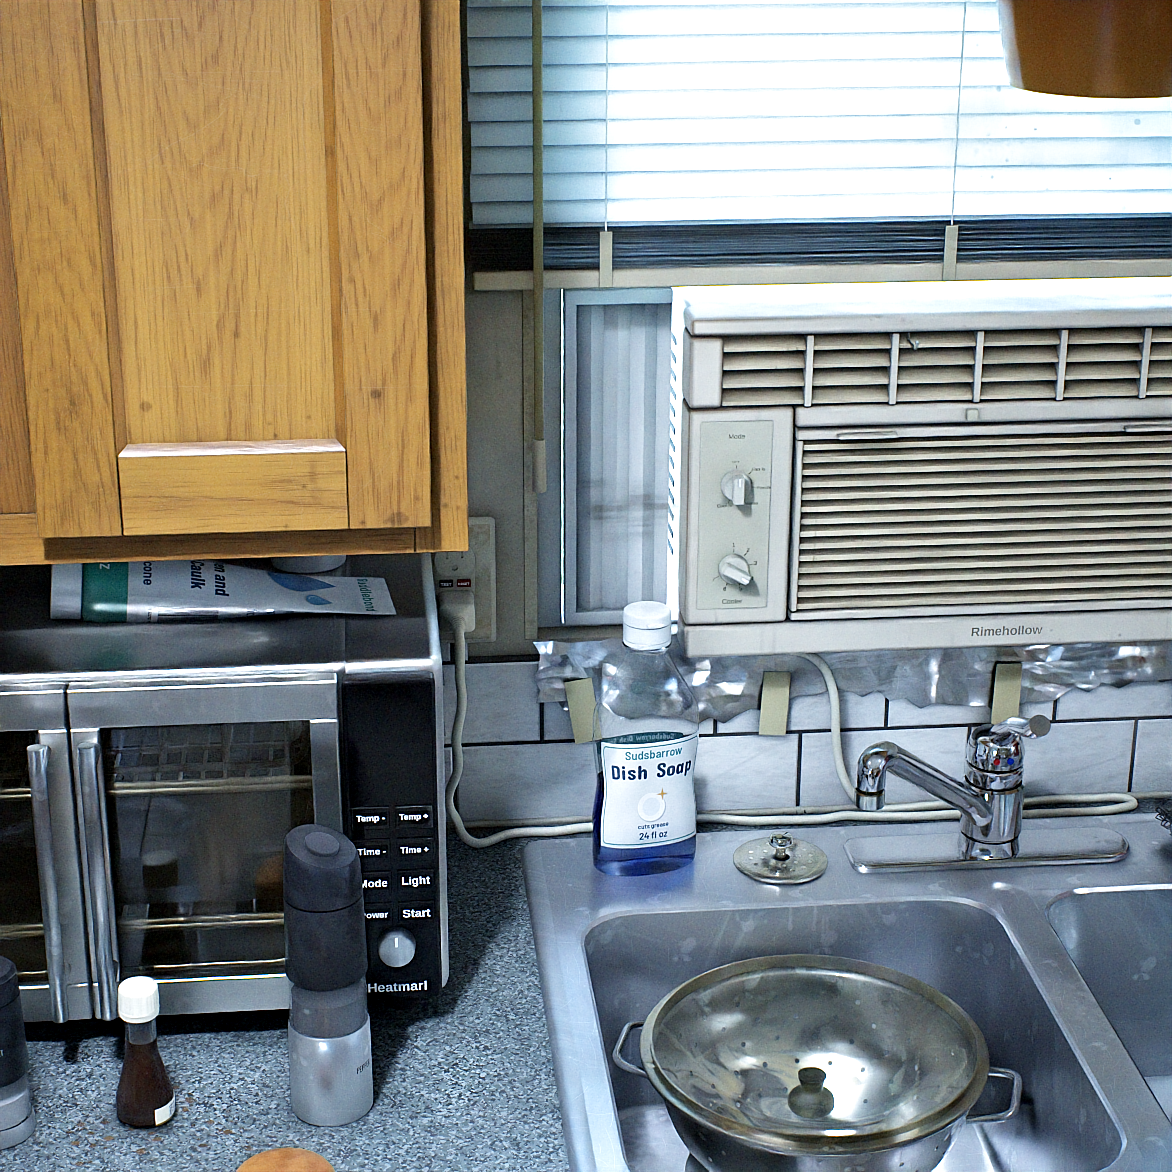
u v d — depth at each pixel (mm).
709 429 1784
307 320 1466
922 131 1749
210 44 1397
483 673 1908
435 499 1533
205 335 1462
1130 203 1787
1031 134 1759
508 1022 1654
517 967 1729
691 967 1831
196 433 1485
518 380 1826
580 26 1693
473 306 1801
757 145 1743
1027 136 1759
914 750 1977
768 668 1926
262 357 1471
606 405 1870
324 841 1481
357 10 1391
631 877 1864
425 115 1439
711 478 1799
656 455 1892
